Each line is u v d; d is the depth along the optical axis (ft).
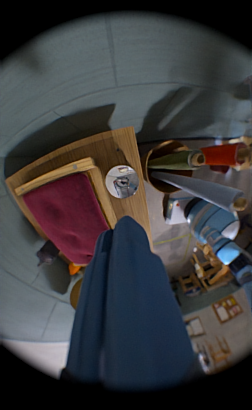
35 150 1.034
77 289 1.280
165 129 1.723
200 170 3.424
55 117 0.612
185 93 0.602
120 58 0.255
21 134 0.569
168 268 7.080
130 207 1.020
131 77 0.414
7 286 0.458
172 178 1.701
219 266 4.864
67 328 0.800
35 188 0.720
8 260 0.594
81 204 0.724
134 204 1.007
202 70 0.307
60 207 0.744
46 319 0.634
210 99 0.639
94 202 0.774
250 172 3.556
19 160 0.939
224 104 0.674
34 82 0.218
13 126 0.421
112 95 0.579
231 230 1.724
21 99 0.266
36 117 0.490
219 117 1.051
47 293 0.884
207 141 2.883
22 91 0.224
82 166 0.645
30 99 0.306
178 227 4.765
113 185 0.680
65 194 0.673
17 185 0.768
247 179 3.752
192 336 3.575
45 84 0.267
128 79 0.430
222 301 5.155
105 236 0.186
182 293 7.441
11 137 0.515
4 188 0.720
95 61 0.245
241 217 5.204
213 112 0.921
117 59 0.259
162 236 4.965
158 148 2.295
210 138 2.598
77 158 0.749
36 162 0.702
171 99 0.716
